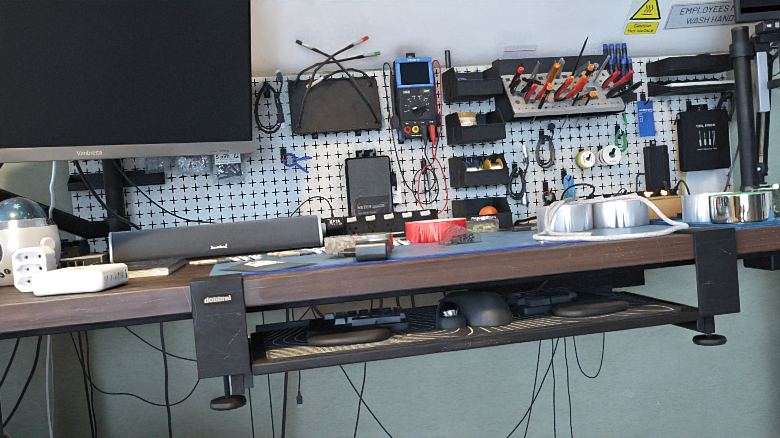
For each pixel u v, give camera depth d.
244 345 1.038
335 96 1.778
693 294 2.008
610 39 1.907
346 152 1.801
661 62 1.871
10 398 1.691
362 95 1.740
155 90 1.357
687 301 2.005
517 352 1.918
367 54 1.767
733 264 1.178
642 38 1.925
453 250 1.216
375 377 1.849
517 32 1.836
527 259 1.119
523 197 1.861
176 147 1.395
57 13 1.244
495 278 1.110
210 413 1.776
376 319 1.208
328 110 1.767
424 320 1.257
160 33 1.347
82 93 1.286
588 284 1.741
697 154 1.904
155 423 1.752
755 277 2.043
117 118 1.326
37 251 1.115
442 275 1.095
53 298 1.000
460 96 1.724
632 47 1.940
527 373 1.924
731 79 2.015
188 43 1.380
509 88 1.797
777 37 1.690
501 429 1.914
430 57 1.793
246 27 1.440
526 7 1.790
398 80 1.778
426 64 1.793
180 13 1.363
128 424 1.741
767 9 1.651
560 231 1.420
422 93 1.792
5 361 1.687
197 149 1.419
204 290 1.026
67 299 0.998
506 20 1.805
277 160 1.770
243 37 1.440
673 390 2.004
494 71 1.771
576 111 1.782
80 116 1.289
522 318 1.202
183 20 1.368
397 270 1.082
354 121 1.771
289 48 1.744
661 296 1.991
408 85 1.783
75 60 1.271
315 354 1.060
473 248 1.223
